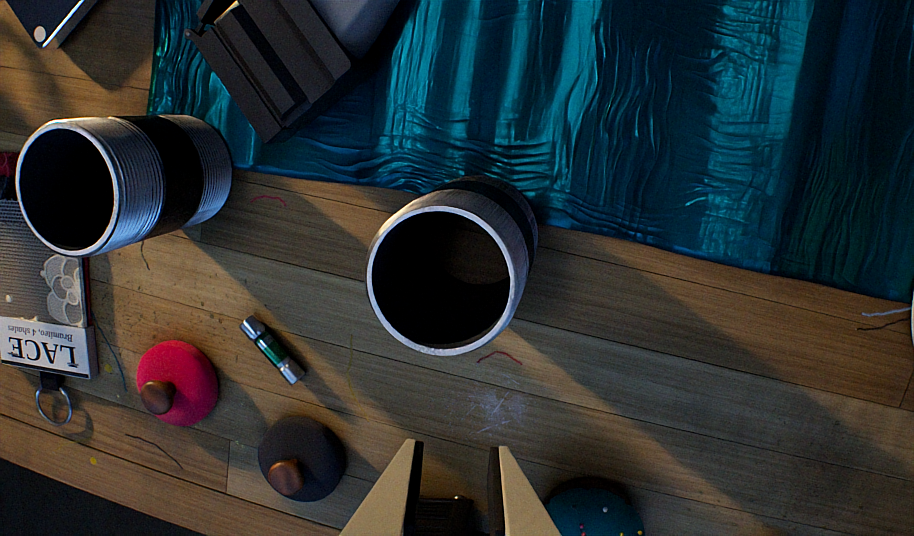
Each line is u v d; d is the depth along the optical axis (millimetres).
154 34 413
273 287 440
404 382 439
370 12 352
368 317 433
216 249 441
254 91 374
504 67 381
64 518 1736
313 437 442
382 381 441
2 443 520
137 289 459
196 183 382
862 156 357
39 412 495
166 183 352
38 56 432
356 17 352
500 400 430
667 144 375
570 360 416
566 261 402
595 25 367
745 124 365
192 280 450
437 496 455
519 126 388
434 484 453
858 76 347
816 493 407
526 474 439
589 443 426
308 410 457
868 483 400
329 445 444
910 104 345
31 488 1735
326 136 409
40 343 473
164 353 448
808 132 359
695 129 371
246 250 437
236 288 445
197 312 455
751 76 358
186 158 372
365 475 461
